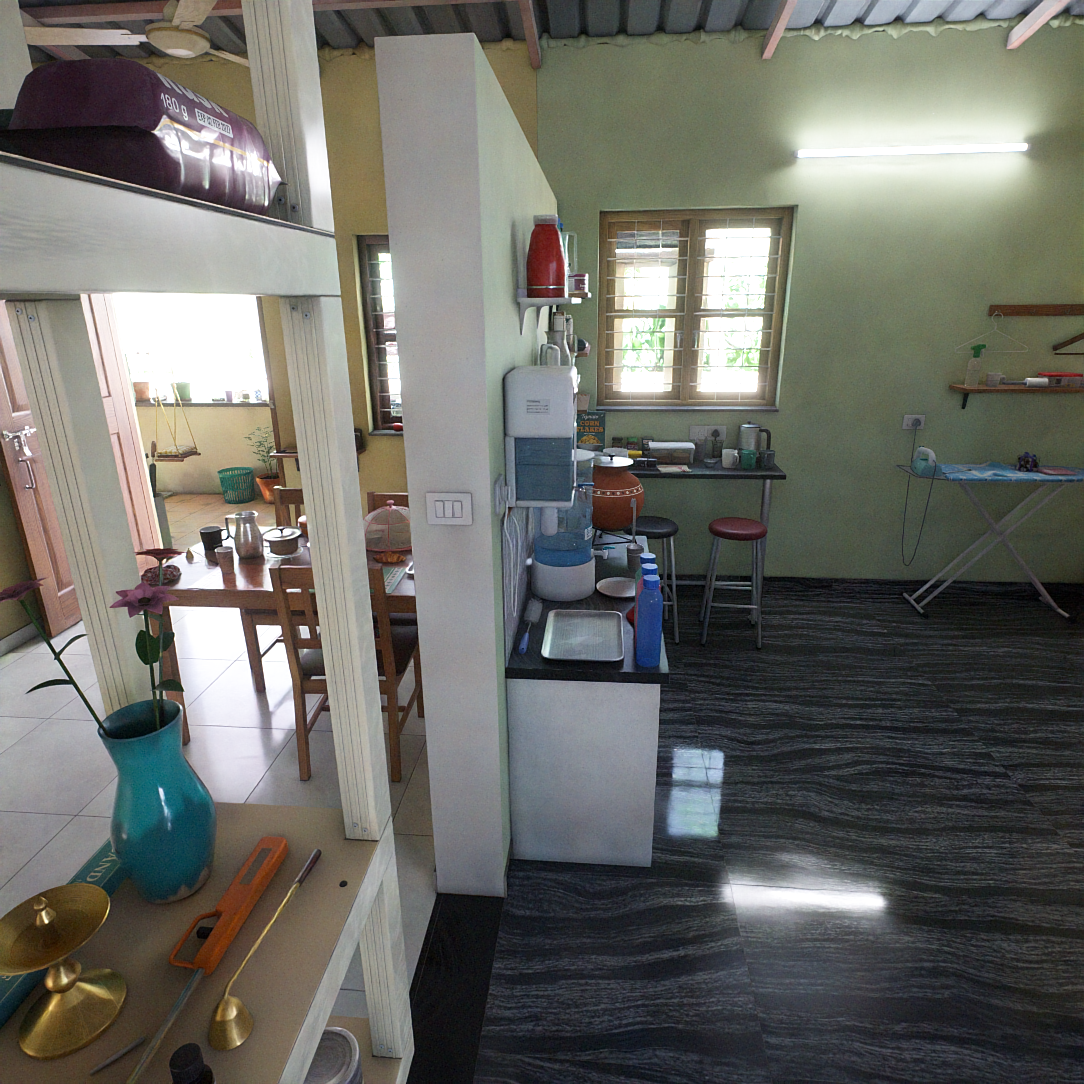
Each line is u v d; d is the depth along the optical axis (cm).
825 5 345.0
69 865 238.6
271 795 271.5
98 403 70.2
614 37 368.3
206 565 297.1
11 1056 57.5
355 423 449.9
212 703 334.7
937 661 365.5
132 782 67.4
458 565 187.5
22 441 376.1
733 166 383.3
